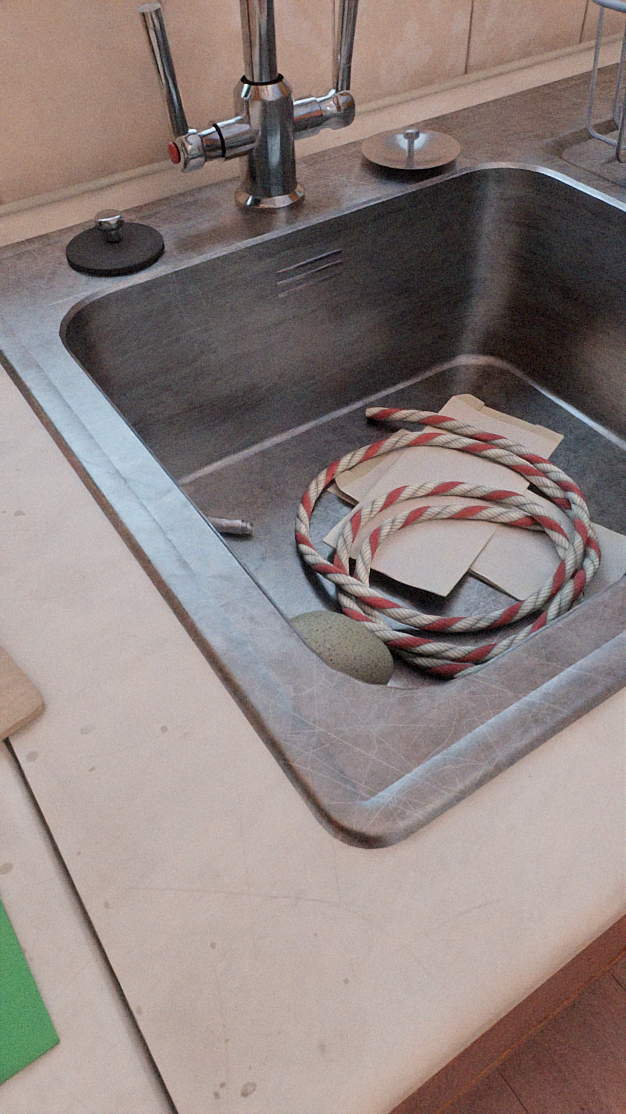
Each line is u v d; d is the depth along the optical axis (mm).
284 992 246
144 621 344
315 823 282
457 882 267
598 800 285
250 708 310
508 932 256
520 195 653
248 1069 233
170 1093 230
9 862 276
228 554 366
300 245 589
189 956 254
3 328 495
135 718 312
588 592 562
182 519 381
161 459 630
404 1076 234
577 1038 1022
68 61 571
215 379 616
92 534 380
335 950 254
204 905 264
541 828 279
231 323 595
